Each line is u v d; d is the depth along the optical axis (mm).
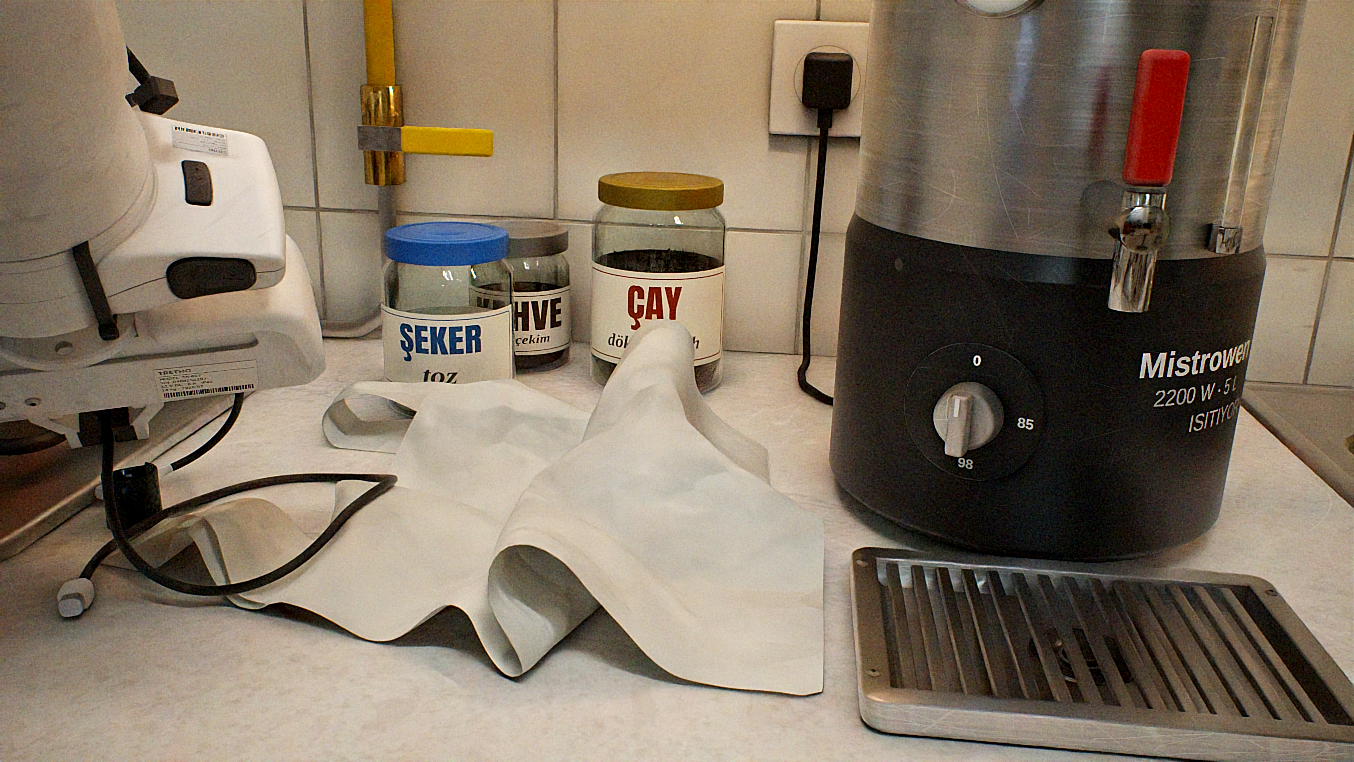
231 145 459
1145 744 447
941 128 554
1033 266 543
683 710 472
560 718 464
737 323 959
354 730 452
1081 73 515
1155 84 448
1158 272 539
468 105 928
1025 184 536
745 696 482
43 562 576
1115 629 517
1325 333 912
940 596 564
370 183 914
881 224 600
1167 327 547
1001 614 527
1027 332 551
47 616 527
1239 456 768
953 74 544
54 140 355
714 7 886
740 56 895
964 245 559
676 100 910
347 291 987
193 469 694
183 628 521
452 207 955
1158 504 578
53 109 347
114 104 372
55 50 335
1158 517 581
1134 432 561
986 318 557
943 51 546
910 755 447
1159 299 541
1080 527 575
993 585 553
